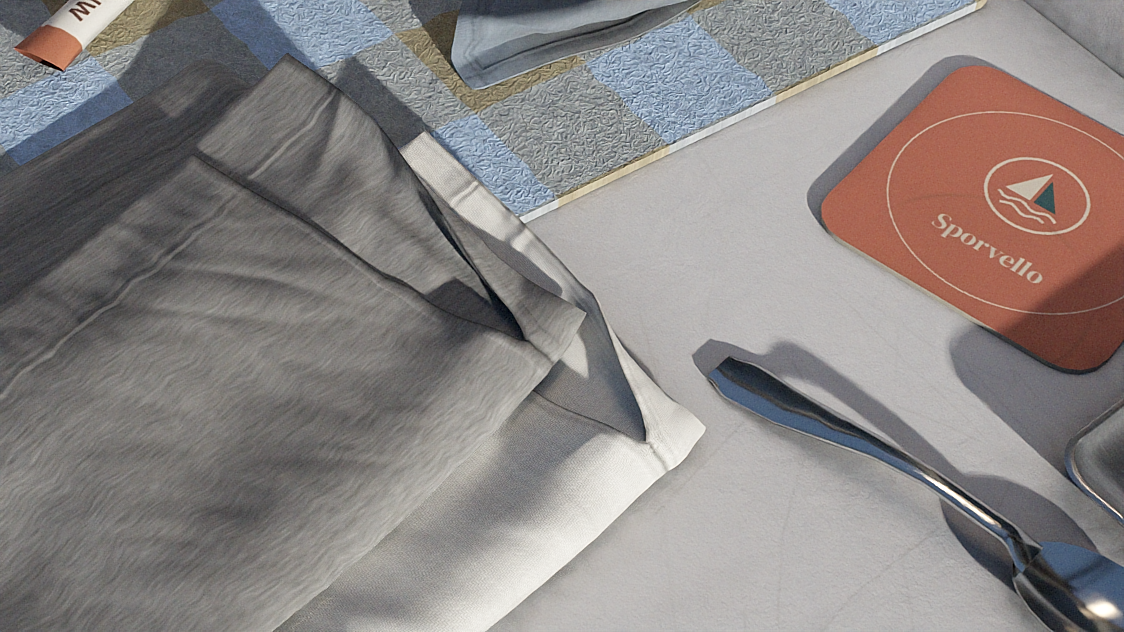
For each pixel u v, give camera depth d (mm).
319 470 505
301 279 539
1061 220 597
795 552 521
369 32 624
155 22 620
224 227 550
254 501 498
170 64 610
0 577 490
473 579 493
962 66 638
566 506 506
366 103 605
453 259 552
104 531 493
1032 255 588
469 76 613
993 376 561
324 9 629
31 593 488
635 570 514
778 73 625
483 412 518
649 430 524
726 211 593
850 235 588
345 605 489
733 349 561
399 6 632
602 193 594
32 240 556
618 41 627
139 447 505
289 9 628
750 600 511
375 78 612
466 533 503
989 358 565
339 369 525
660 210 591
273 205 557
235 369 521
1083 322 573
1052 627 505
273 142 573
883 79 632
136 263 542
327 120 574
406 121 602
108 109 596
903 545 524
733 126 615
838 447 542
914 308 574
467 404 517
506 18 613
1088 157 614
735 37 633
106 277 539
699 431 533
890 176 603
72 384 514
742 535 523
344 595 492
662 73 621
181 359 521
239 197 559
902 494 534
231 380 519
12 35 613
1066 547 519
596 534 511
